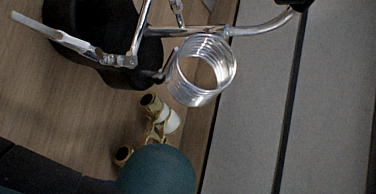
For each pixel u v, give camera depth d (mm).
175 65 320
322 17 488
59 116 328
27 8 291
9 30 279
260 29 311
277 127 468
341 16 477
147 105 414
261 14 530
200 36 328
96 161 374
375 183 411
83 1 295
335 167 424
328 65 464
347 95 443
